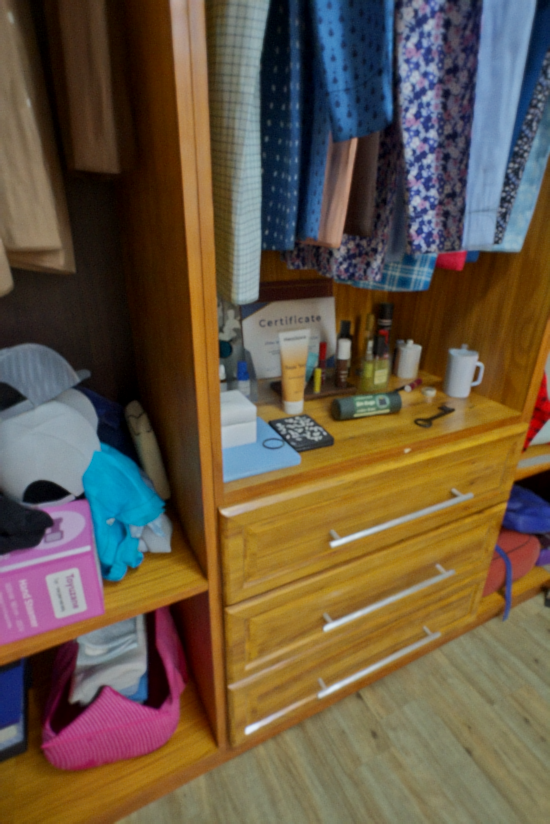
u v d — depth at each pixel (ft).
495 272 3.558
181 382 2.427
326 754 3.694
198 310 2.036
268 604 2.931
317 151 2.261
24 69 2.282
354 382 4.127
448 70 2.205
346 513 2.946
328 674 3.593
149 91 1.994
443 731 3.874
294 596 3.022
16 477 2.474
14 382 2.560
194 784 3.491
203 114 1.750
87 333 3.514
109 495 2.733
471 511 3.641
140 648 3.364
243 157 2.076
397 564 3.452
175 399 2.637
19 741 3.332
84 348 3.546
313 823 3.287
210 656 3.059
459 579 3.982
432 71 2.214
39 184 2.252
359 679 3.843
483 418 3.456
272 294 4.055
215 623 2.868
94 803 3.105
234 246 2.276
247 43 1.910
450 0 2.110
